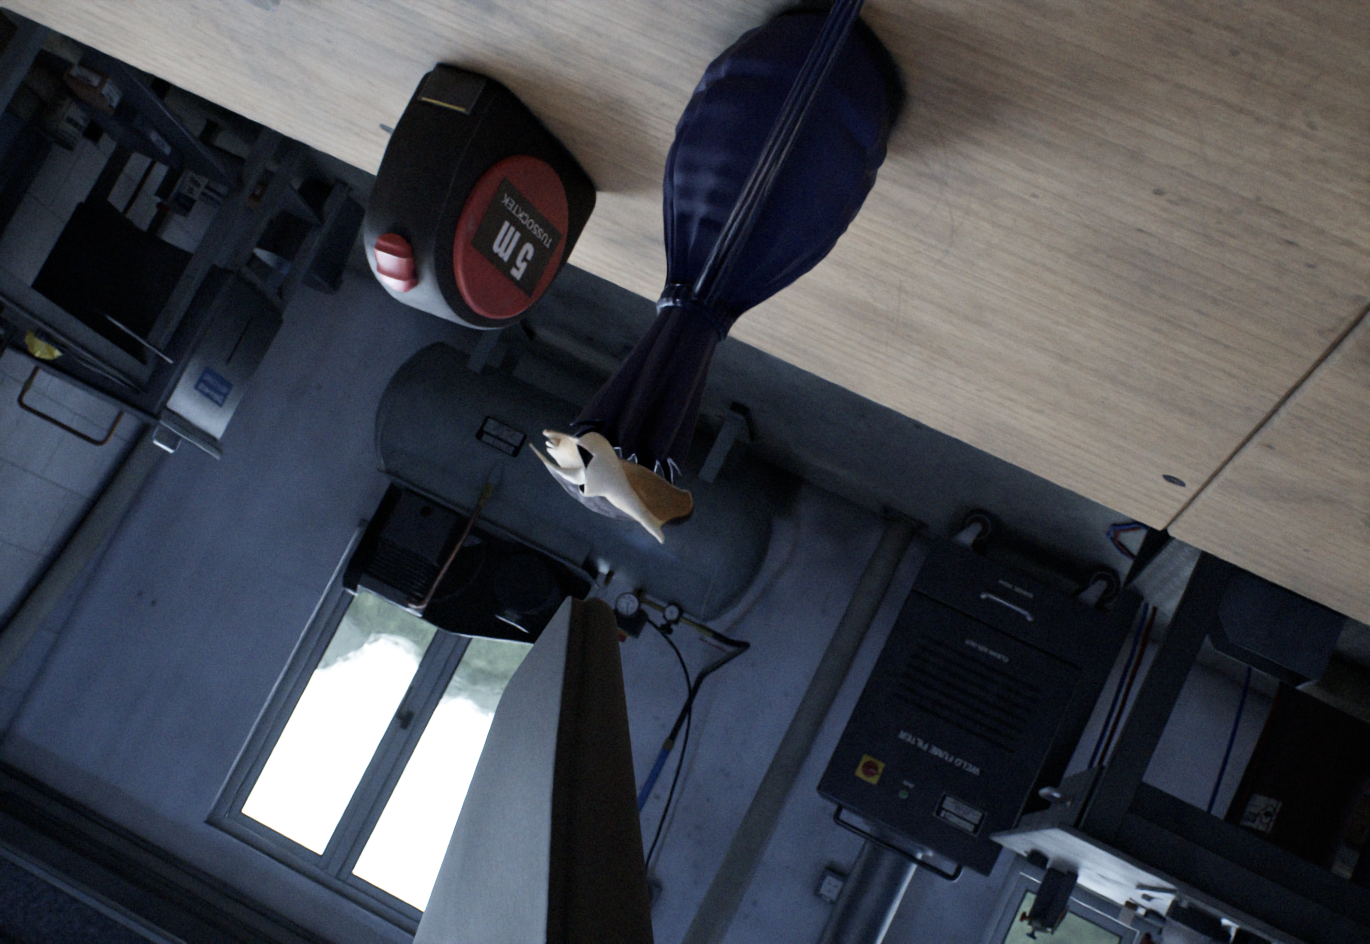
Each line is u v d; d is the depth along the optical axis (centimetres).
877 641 557.4
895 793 467.5
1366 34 28.7
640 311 459.4
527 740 10.2
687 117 39.6
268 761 576.7
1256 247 38.2
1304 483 51.7
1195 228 38.8
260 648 578.9
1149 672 252.7
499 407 514.4
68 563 557.6
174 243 546.0
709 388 508.8
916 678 473.2
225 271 442.8
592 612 10.3
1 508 519.5
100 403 546.3
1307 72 30.6
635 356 39.2
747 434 524.9
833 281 55.2
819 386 442.9
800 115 35.3
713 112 38.4
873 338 59.0
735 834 549.3
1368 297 37.9
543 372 588.9
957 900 537.8
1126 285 43.8
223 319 446.6
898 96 39.7
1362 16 28.2
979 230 45.1
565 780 9.5
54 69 405.9
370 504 585.5
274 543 586.2
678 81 45.4
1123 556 458.8
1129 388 51.2
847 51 36.8
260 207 446.9
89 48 368.0
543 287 56.6
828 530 566.8
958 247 47.0
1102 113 35.7
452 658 577.0
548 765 9.6
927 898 538.8
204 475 594.0
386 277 53.4
